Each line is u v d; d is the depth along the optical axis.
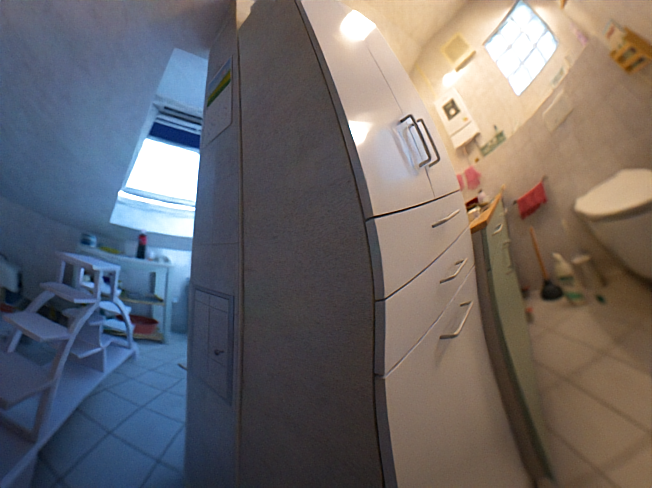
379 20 1.677
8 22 1.096
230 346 0.231
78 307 0.800
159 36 1.336
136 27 1.295
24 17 1.120
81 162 1.393
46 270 1.023
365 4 1.610
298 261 0.301
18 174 1.292
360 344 0.091
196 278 0.510
